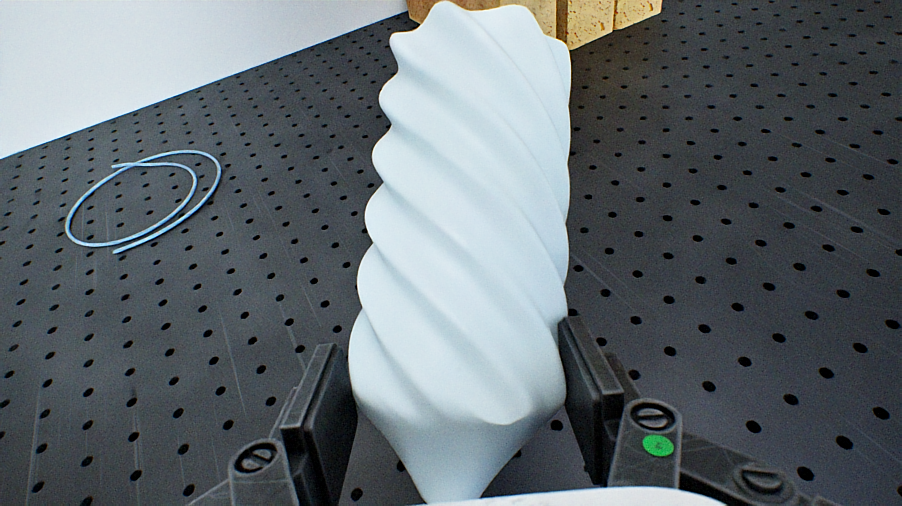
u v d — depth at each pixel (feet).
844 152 1.143
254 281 1.154
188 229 1.343
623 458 0.319
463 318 0.417
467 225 0.446
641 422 0.349
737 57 1.507
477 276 0.434
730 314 0.895
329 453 0.418
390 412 0.429
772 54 1.487
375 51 1.976
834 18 1.577
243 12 1.925
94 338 1.106
